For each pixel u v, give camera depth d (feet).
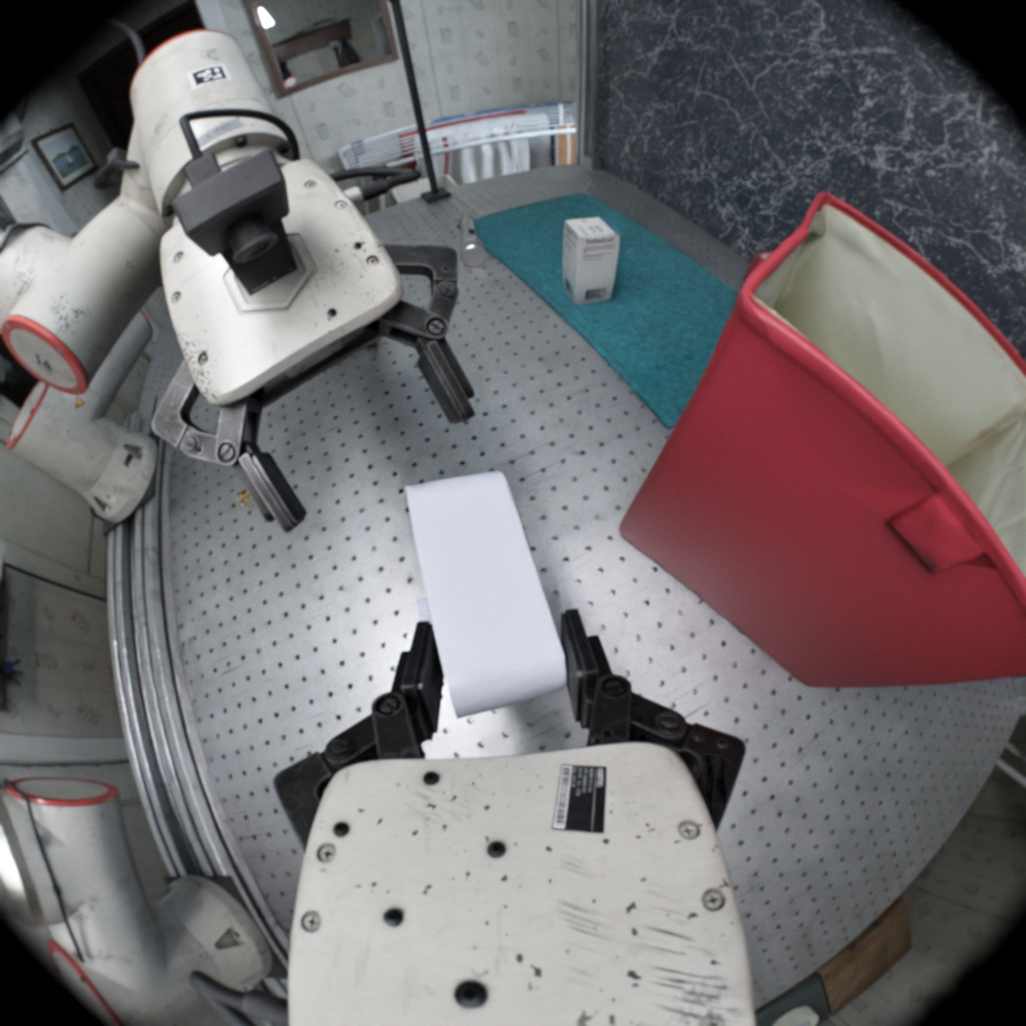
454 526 0.552
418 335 0.539
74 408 0.894
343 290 0.436
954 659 0.411
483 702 0.461
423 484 0.594
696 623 1.140
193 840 0.791
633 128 1.870
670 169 1.892
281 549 1.330
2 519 1.421
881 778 0.831
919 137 0.452
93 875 0.292
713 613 1.147
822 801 0.855
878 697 0.959
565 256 1.552
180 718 1.032
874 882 0.645
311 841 0.213
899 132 0.519
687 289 1.718
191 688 1.136
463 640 0.477
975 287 0.654
